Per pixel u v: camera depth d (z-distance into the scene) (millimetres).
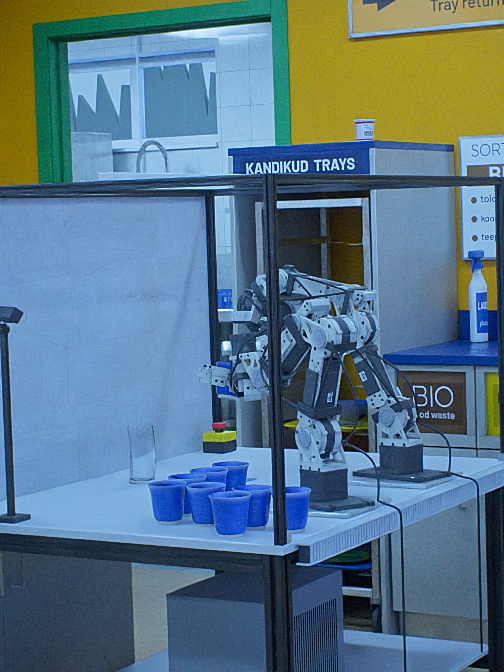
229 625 3652
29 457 4008
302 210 5899
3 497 3923
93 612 4396
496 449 5266
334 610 3899
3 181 6756
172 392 4554
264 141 9579
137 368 4406
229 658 3659
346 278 6009
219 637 3667
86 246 4204
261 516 3445
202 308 4685
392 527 3639
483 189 5704
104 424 4277
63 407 4125
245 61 9602
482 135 5694
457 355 5139
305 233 5919
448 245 5718
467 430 5161
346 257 6003
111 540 3474
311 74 6018
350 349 3612
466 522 5186
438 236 5647
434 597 5261
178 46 9821
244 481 3802
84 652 4363
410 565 5294
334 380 3662
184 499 3560
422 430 5260
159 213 4492
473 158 5714
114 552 3495
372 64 5894
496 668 4339
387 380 4062
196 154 9815
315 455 3645
